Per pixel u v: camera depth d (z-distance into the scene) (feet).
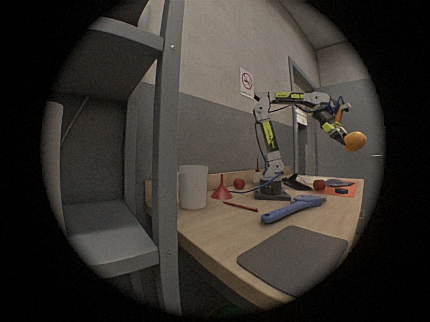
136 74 1.100
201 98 2.489
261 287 0.585
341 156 6.056
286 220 1.301
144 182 1.839
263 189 2.081
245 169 3.183
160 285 0.794
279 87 4.400
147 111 1.915
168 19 0.862
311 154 7.161
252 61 3.524
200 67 2.495
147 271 1.794
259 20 3.923
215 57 2.730
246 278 0.650
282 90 4.527
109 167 1.612
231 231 1.135
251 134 3.364
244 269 0.715
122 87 1.312
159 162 0.816
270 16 4.445
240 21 3.315
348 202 1.641
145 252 0.745
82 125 1.447
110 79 1.146
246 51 3.387
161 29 0.918
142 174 1.850
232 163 2.926
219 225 1.239
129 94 1.485
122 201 1.587
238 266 0.740
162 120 0.833
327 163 6.474
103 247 0.735
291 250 0.834
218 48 2.791
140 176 1.833
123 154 1.695
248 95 3.329
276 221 1.292
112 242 0.800
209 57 2.634
